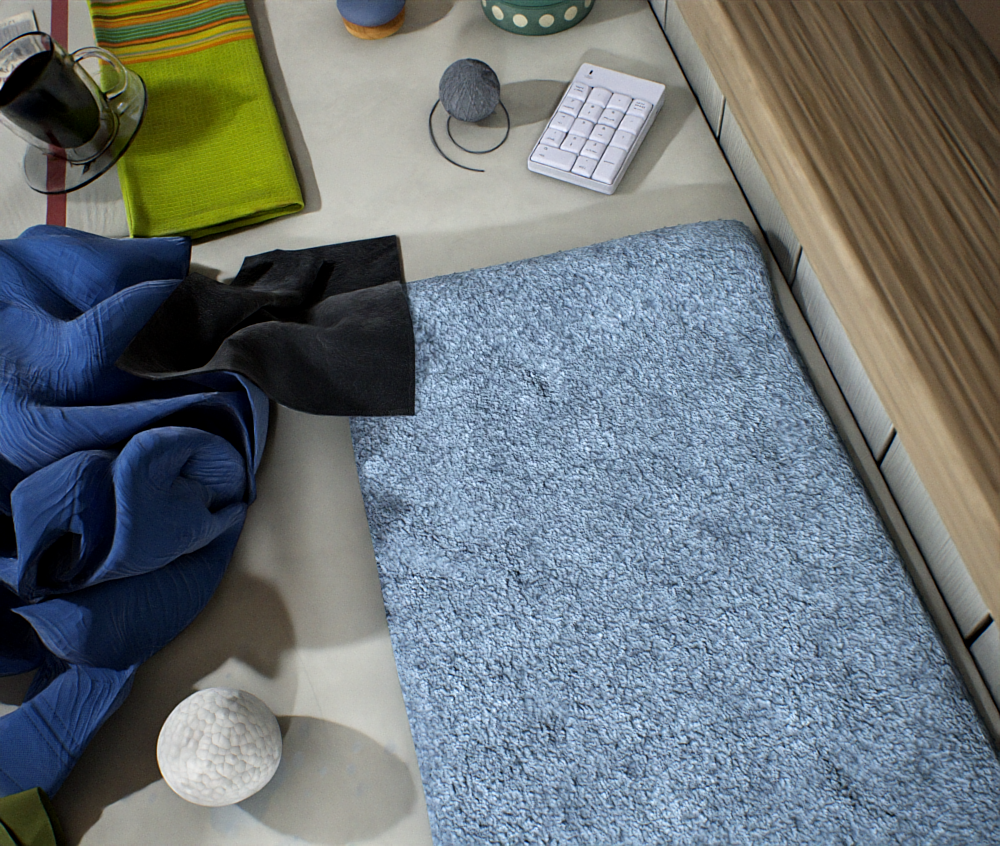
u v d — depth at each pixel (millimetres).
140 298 781
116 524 677
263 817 681
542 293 827
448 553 741
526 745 671
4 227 958
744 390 794
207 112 1000
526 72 1016
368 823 675
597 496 759
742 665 689
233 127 987
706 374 803
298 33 1069
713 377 801
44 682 731
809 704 673
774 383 798
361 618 746
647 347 818
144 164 967
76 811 692
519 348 821
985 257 241
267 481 807
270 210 937
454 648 706
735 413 784
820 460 764
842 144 261
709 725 671
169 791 694
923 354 229
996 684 681
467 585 728
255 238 933
